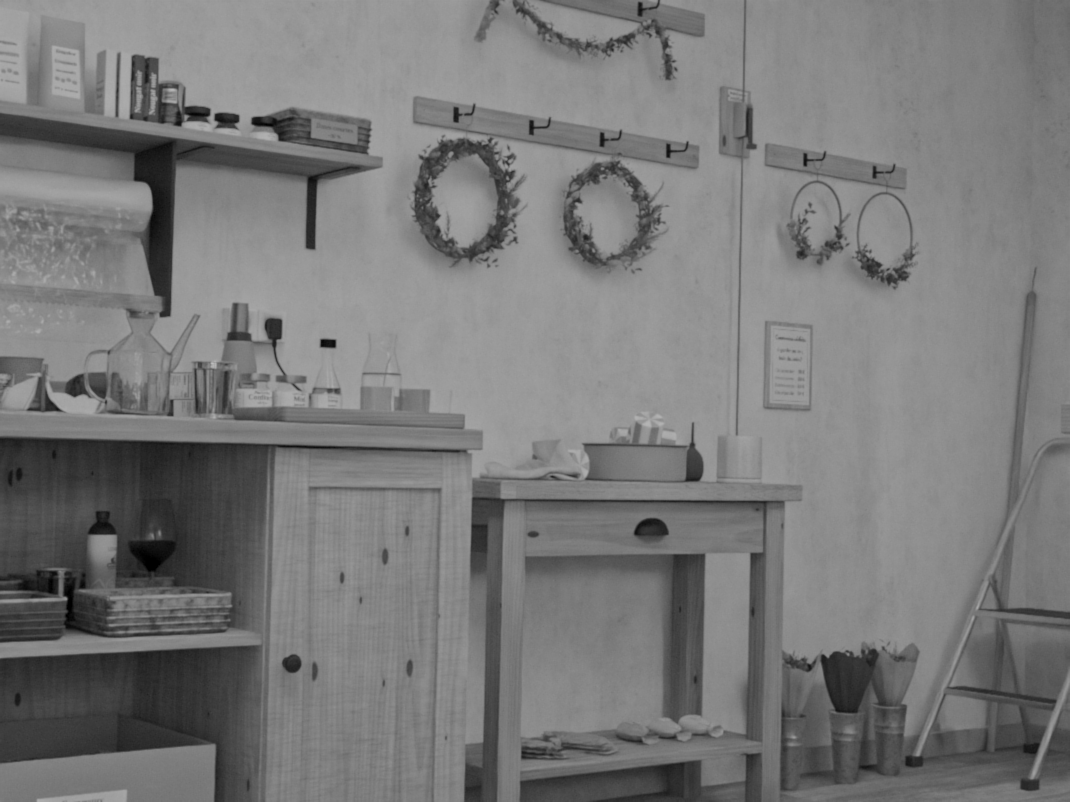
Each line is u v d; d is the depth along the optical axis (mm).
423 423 3219
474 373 4010
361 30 3835
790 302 4644
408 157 3906
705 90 4464
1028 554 5242
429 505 3228
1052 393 5194
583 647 4197
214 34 3616
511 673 3604
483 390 4025
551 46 4159
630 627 4288
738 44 4538
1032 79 5294
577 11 4209
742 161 4483
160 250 3378
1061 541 5147
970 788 4486
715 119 4484
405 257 3898
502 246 4011
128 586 3204
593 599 4217
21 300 3177
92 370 3444
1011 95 5230
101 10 3465
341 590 3111
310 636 3071
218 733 3155
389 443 3138
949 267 5045
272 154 3476
